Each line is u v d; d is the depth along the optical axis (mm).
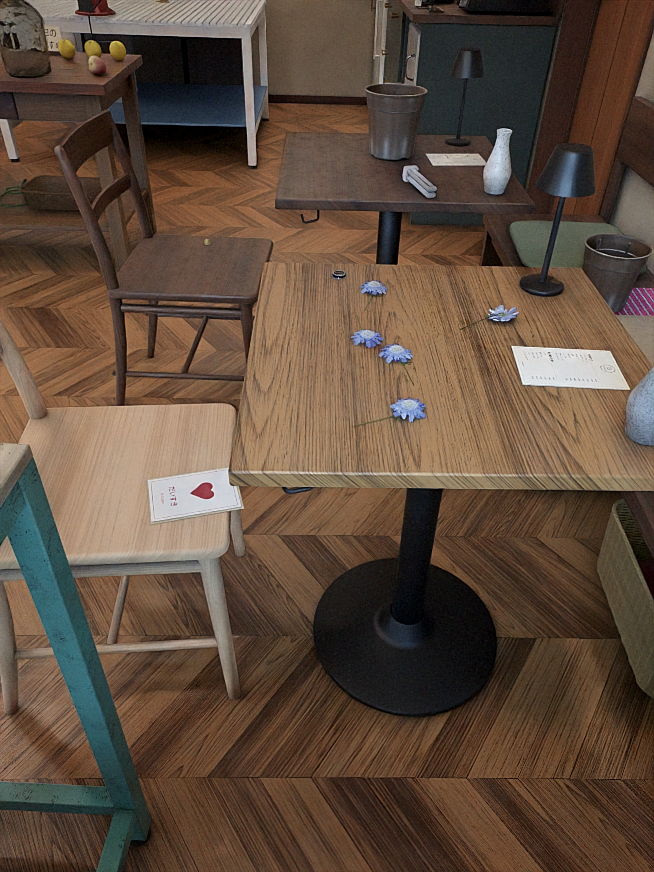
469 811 1172
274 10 5107
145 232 2032
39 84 2334
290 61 5315
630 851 1131
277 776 1211
